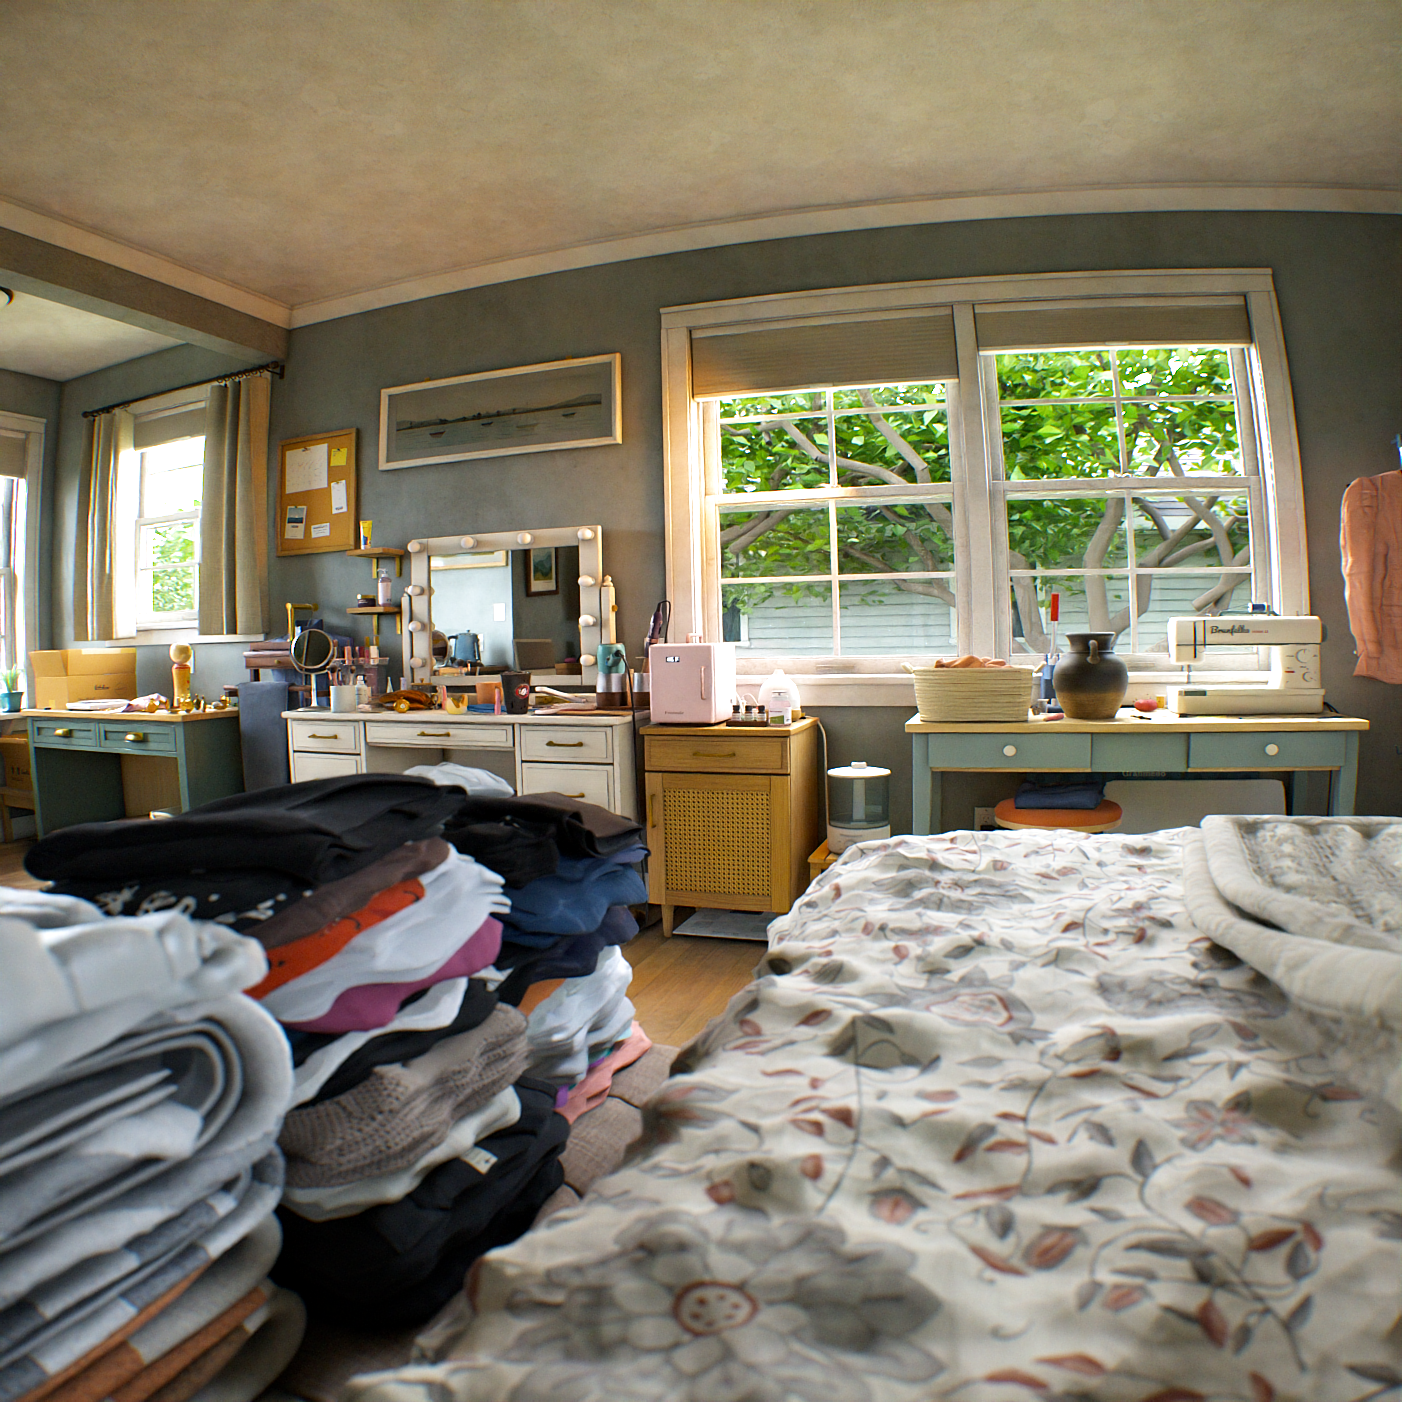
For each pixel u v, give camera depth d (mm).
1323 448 2370
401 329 3347
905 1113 445
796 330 2883
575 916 807
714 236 2917
